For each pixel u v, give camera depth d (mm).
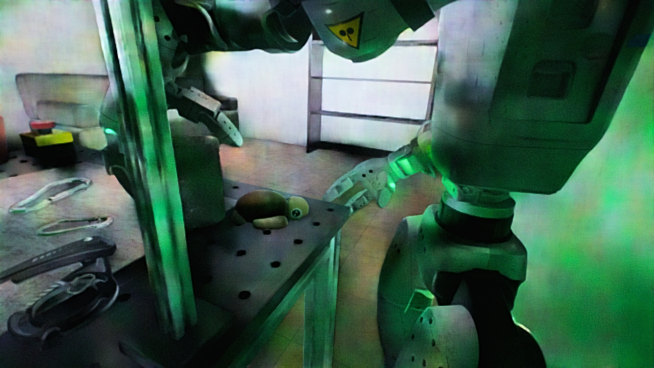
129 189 335
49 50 2822
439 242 356
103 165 635
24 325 240
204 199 385
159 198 183
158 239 189
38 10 2705
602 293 526
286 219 417
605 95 235
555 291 712
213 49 265
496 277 340
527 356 281
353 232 1843
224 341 233
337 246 492
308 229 408
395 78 3291
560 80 245
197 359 214
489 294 324
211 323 235
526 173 287
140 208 187
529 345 290
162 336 222
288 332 1107
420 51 3103
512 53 238
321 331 523
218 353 223
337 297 1293
